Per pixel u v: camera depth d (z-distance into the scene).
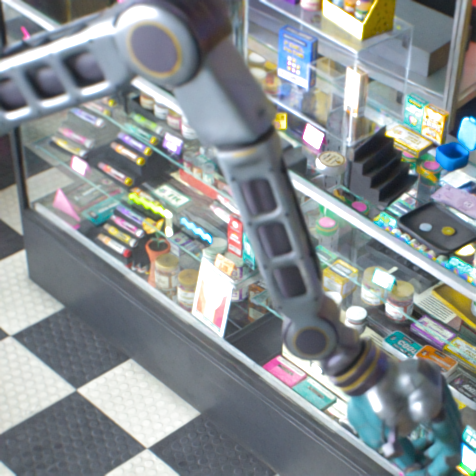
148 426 3.392
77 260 3.527
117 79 1.532
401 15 4.736
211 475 3.283
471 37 5.144
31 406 3.408
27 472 3.235
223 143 1.541
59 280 3.661
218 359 3.243
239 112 1.514
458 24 4.309
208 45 1.482
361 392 1.747
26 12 3.103
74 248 3.505
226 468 3.306
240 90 1.523
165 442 3.355
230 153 1.547
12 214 4.023
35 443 3.311
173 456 3.320
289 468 3.249
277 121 2.808
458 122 4.685
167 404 3.460
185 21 1.453
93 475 3.247
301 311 1.677
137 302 3.400
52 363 3.538
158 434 3.374
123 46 1.492
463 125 2.757
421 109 2.792
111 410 3.424
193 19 1.458
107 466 3.274
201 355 3.294
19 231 3.962
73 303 3.668
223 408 3.344
